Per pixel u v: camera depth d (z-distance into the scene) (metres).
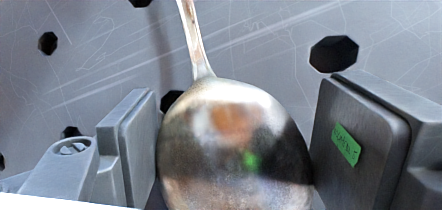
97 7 0.121
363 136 0.050
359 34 0.082
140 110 0.075
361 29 0.082
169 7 0.107
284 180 0.074
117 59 0.118
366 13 0.082
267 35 0.093
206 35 0.101
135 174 0.071
